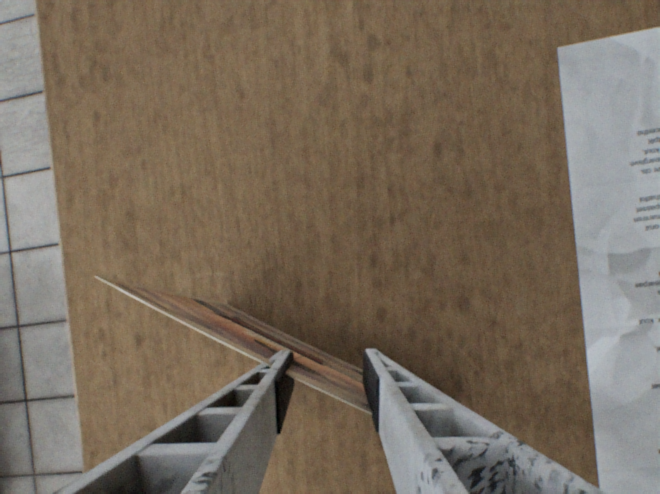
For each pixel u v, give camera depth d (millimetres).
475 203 182
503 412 183
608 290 175
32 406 1264
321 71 192
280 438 199
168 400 207
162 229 206
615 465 176
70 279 214
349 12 189
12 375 1273
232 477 50
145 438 53
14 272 1263
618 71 172
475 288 183
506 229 181
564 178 177
